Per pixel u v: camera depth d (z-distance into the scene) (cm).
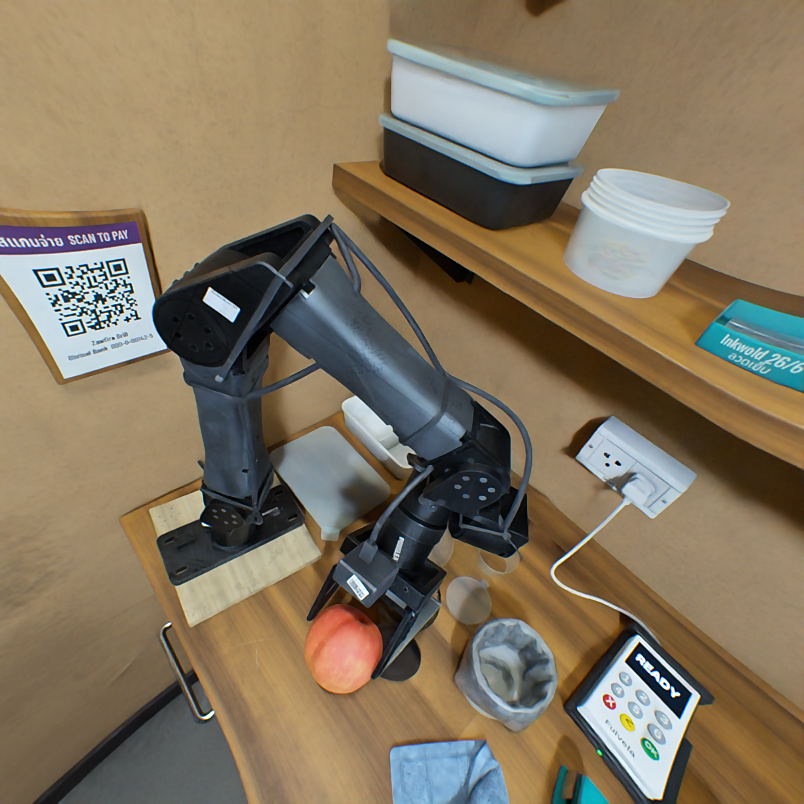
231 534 54.2
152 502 62.1
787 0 37.4
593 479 63.0
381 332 31.7
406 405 32.6
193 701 52.0
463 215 40.6
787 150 38.2
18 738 82.9
